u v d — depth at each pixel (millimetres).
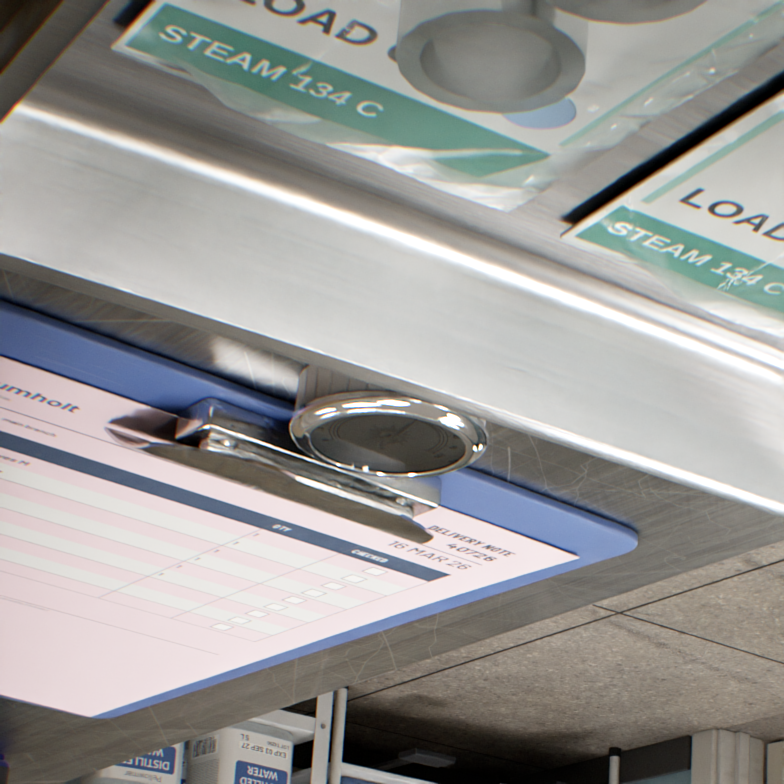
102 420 529
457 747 4554
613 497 578
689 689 4013
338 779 4005
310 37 353
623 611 3561
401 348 423
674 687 4005
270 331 405
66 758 924
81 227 382
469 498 576
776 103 367
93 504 591
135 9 350
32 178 377
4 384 508
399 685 4086
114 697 801
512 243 432
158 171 393
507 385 438
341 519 595
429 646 727
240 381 511
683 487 568
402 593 660
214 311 398
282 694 799
